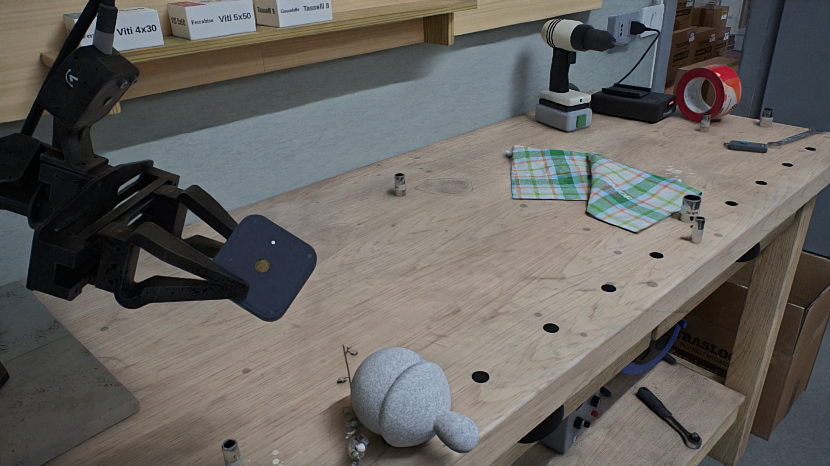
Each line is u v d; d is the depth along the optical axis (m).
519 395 0.602
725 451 1.613
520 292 0.769
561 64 1.332
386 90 1.181
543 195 1.031
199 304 0.770
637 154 1.202
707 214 0.951
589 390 0.833
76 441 0.559
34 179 0.398
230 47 0.820
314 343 0.689
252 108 1.001
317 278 0.817
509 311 0.732
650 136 1.298
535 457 1.362
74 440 0.558
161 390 0.627
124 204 0.407
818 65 2.370
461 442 0.493
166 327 0.727
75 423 0.565
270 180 1.067
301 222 0.975
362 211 1.005
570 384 0.653
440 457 0.535
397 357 0.535
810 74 2.400
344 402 0.601
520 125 1.400
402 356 0.537
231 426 0.577
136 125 0.885
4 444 0.545
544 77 1.509
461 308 0.742
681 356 1.815
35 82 0.754
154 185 0.448
